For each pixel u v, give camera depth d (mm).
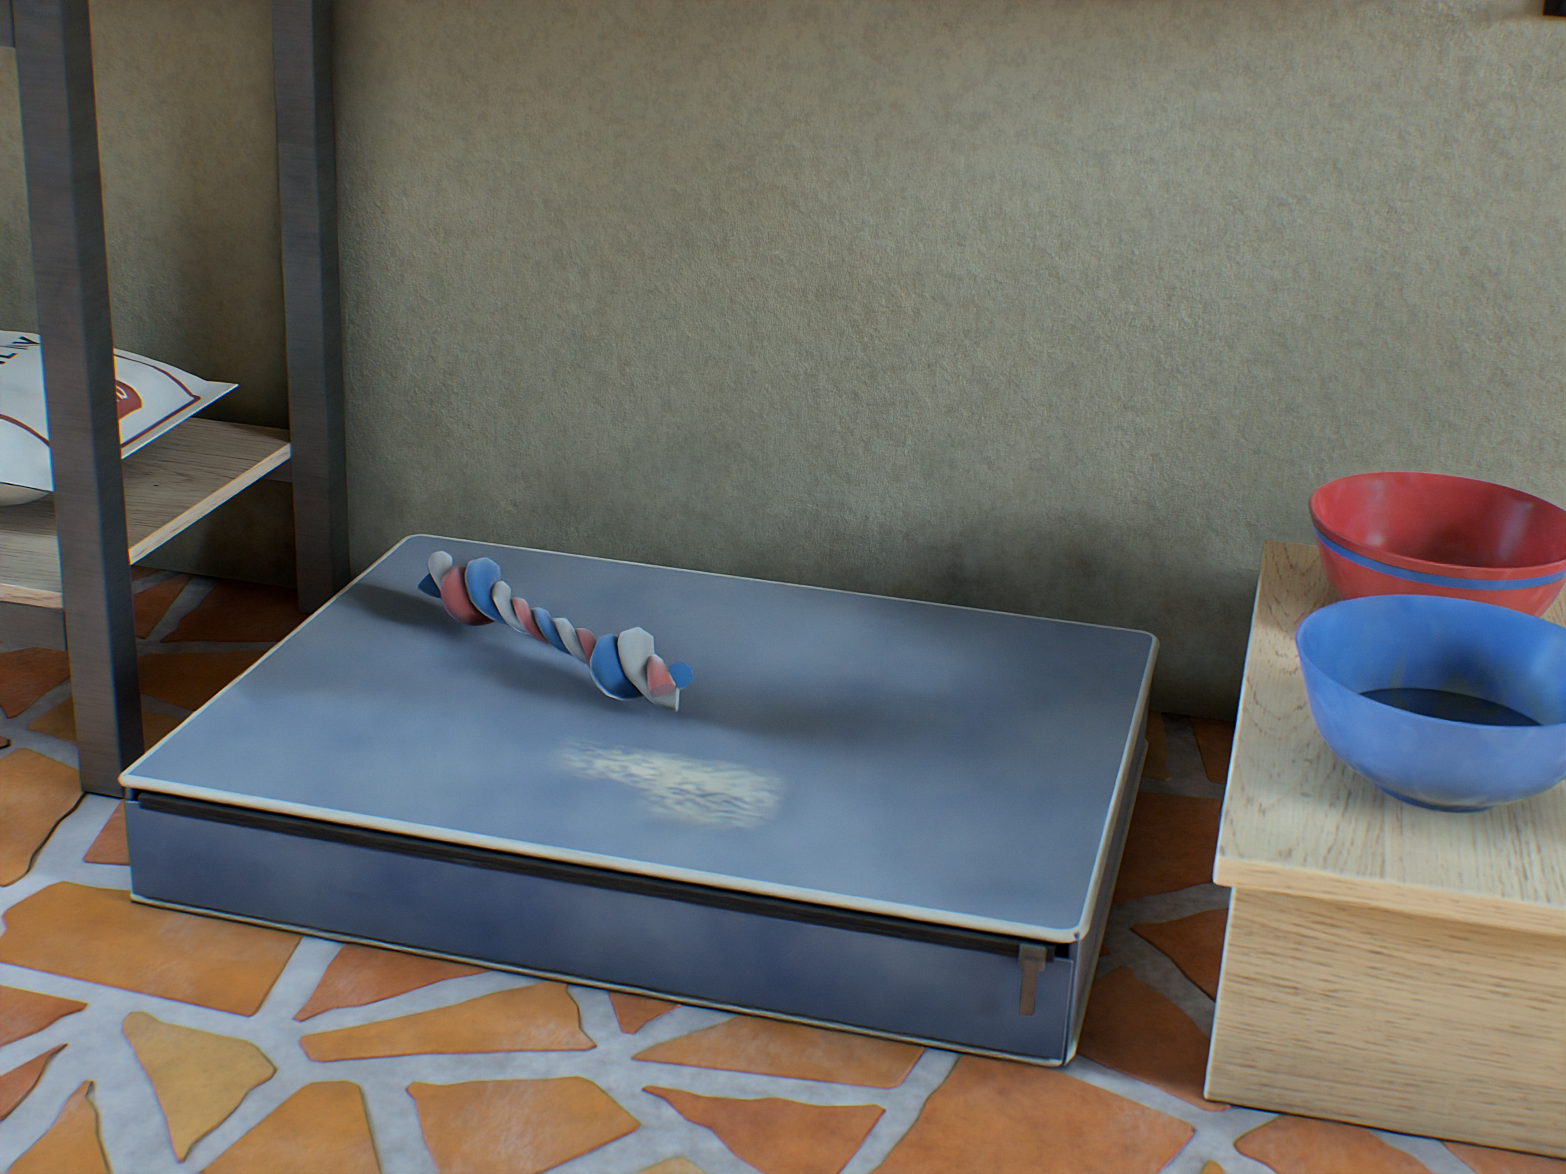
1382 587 1285
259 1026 1175
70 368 1298
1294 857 1071
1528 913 1041
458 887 1218
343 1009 1194
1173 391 1508
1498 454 1468
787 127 1509
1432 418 1470
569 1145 1089
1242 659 1565
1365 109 1410
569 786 1268
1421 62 1392
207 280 1662
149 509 1502
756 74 1501
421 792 1253
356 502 1698
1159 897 1346
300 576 1683
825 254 1535
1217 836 1420
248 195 1628
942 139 1486
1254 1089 1136
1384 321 1456
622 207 1559
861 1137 1106
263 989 1206
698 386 1594
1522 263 1420
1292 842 1085
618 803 1251
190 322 1679
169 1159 1065
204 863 1257
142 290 1679
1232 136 1438
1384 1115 1123
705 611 1518
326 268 1595
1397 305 1450
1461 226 1421
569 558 1599
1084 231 1484
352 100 1581
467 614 1442
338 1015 1189
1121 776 1309
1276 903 1095
